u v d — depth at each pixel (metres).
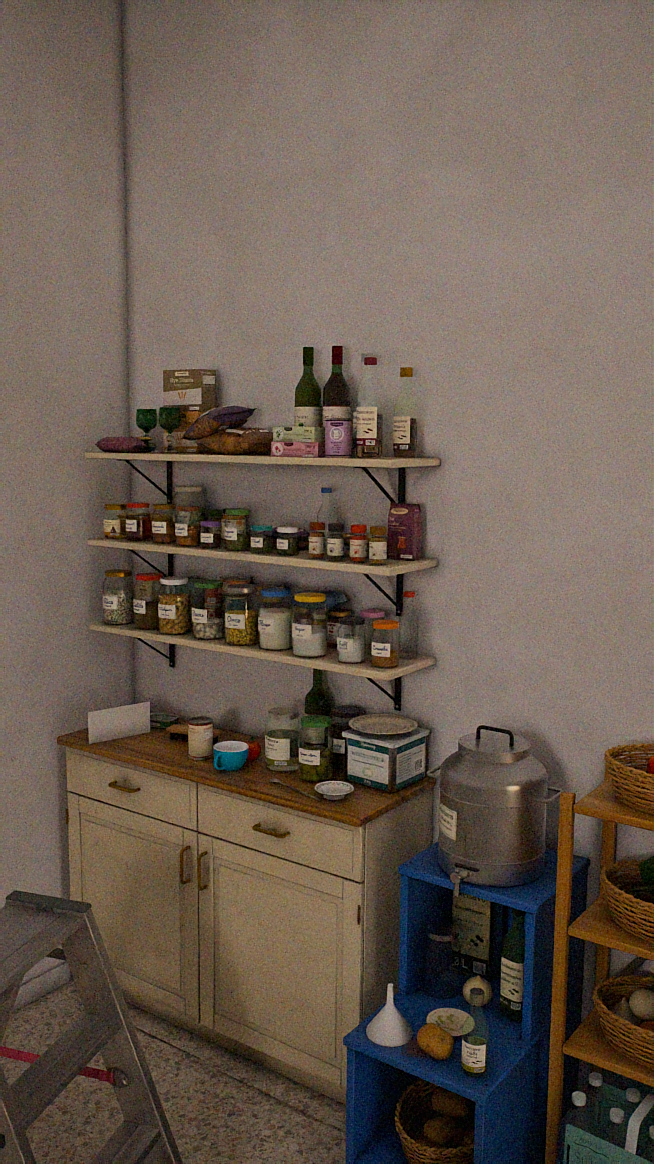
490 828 2.387
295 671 3.082
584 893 2.581
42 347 3.066
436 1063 2.290
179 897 2.969
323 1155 2.565
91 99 3.132
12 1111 1.869
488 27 2.500
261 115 2.928
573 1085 2.643
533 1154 2.453
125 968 3.149
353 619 2.689
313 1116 2.711
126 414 3.364
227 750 2.929
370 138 2.727
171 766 2.897
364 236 2.772
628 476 2.420
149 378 3.303
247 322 3.041
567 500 2.516
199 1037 3.060
